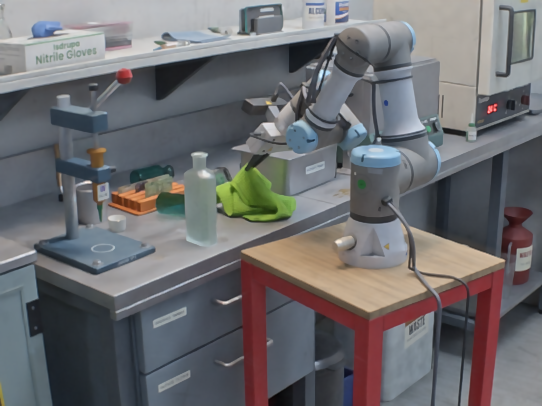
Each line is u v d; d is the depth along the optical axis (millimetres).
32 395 1517
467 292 1524
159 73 2233
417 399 2787
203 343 1677
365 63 1545
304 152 1644
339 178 2160
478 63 2539
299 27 2436
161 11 2216
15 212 1844
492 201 2817
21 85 1593
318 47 2618
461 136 2626
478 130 2712
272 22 2270
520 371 2976
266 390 1729
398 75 1623
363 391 1449
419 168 1630
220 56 2439
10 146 1908
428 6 2573
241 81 2535
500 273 1628
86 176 1569
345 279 1523
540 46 2794
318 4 2354
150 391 1574
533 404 2761
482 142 2561
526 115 2958
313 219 1893
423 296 1483
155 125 2237
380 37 1555
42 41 1632
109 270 1552
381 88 1642
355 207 1575
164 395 1608
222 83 2469
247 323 1673
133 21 2144
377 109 2174
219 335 1713
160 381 1592
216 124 2432
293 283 1535
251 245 1732
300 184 2025
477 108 2580
